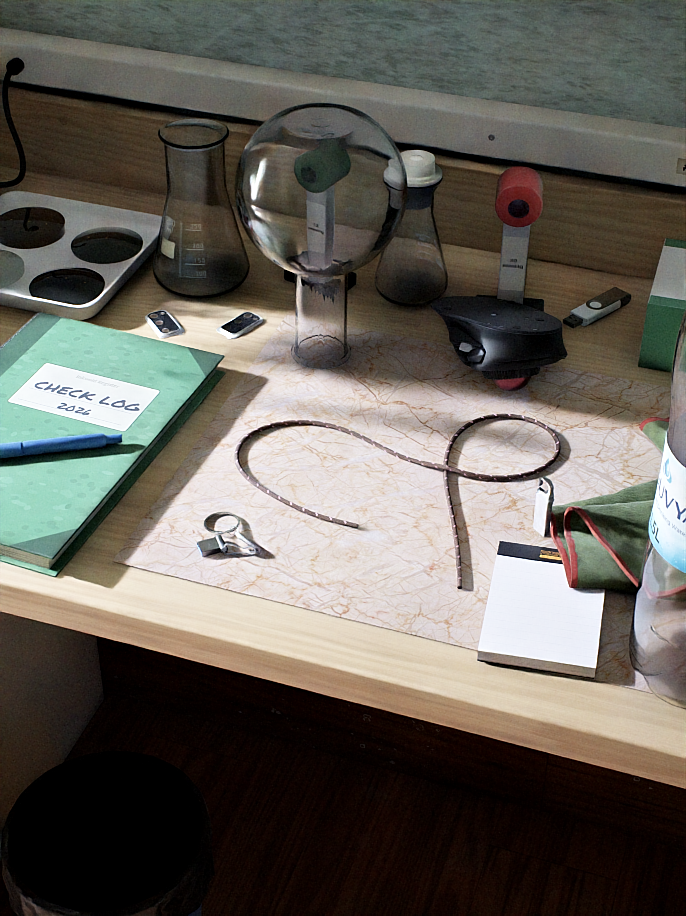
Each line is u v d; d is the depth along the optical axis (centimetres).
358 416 114.9
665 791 171.7
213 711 190.3
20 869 151.0
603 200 129.0
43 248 134.9
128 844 163.1
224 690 187.2
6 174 147.1
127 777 157.4
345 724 183.3
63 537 100.7
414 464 110.2
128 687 193.1
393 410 115.6
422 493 107.4
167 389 114.8
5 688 166.0
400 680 92.9
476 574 100.5
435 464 109.1
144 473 109.3
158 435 112.0
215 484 108.1
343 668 93.8
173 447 111.9
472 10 127.0
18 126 144.8
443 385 118.4
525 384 116.5
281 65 135.9
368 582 99.8
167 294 129.4
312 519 105.0
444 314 117.7
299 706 184.2
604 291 130.4
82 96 144.9
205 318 126.3
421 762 182.7
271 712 186.6
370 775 184.8
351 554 102.1
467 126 129.6
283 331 124.5
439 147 131.7
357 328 124.9
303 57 134.8
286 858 174.8
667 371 120.4
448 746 179.4
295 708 184.7
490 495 107.3
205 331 124.7
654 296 118.2
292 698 183.8
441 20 128.5
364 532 103.9
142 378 115.9
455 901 170.2
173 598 98.7
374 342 123.3
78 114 141.7
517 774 178.3
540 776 177.2
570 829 178.5
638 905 170.1
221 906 169.4
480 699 91.7
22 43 140.1
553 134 127.4
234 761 186.4
